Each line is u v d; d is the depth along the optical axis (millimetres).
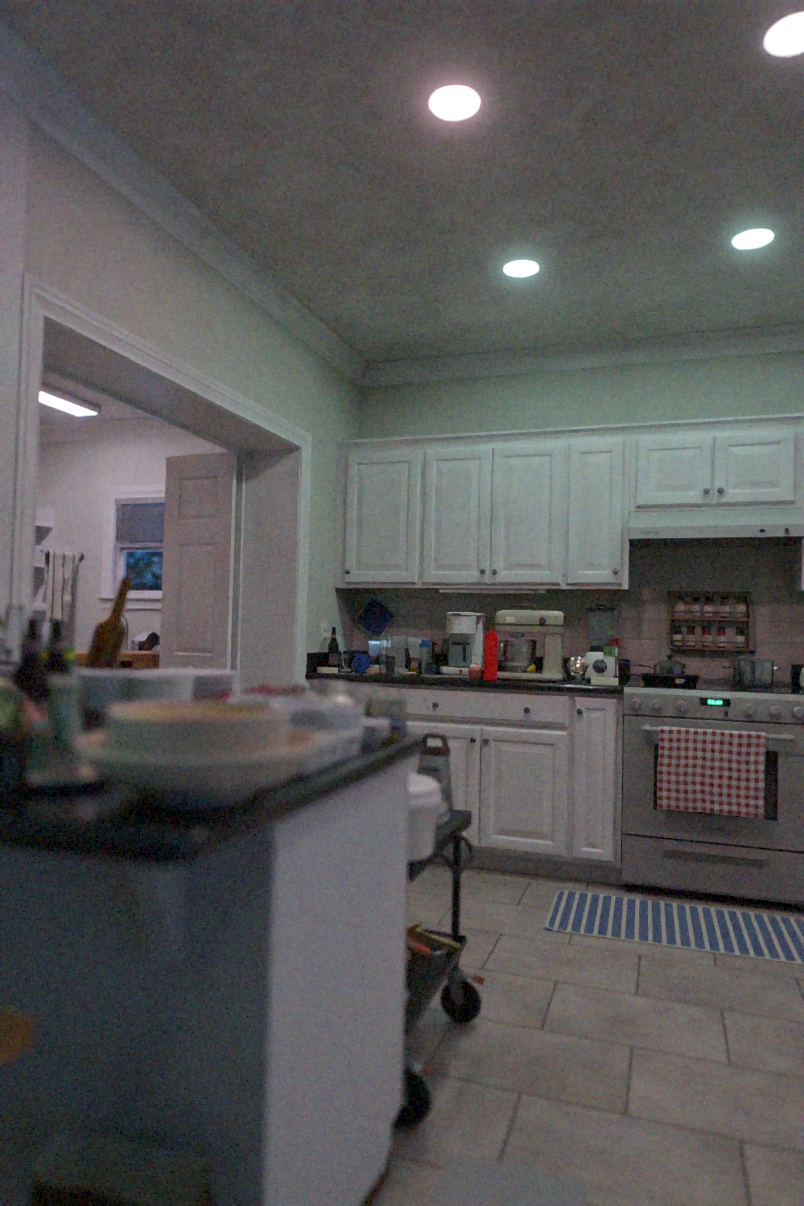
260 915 1158
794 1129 1841
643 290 3550
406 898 1747
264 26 2040
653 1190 1628
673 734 3374
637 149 2520
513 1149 1746
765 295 3572
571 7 1954
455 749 3781
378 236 3118
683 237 3070
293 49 2119
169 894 1153
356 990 1469
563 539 3974
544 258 3269
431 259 3301
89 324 2493
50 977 1276
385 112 2368
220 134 2494
